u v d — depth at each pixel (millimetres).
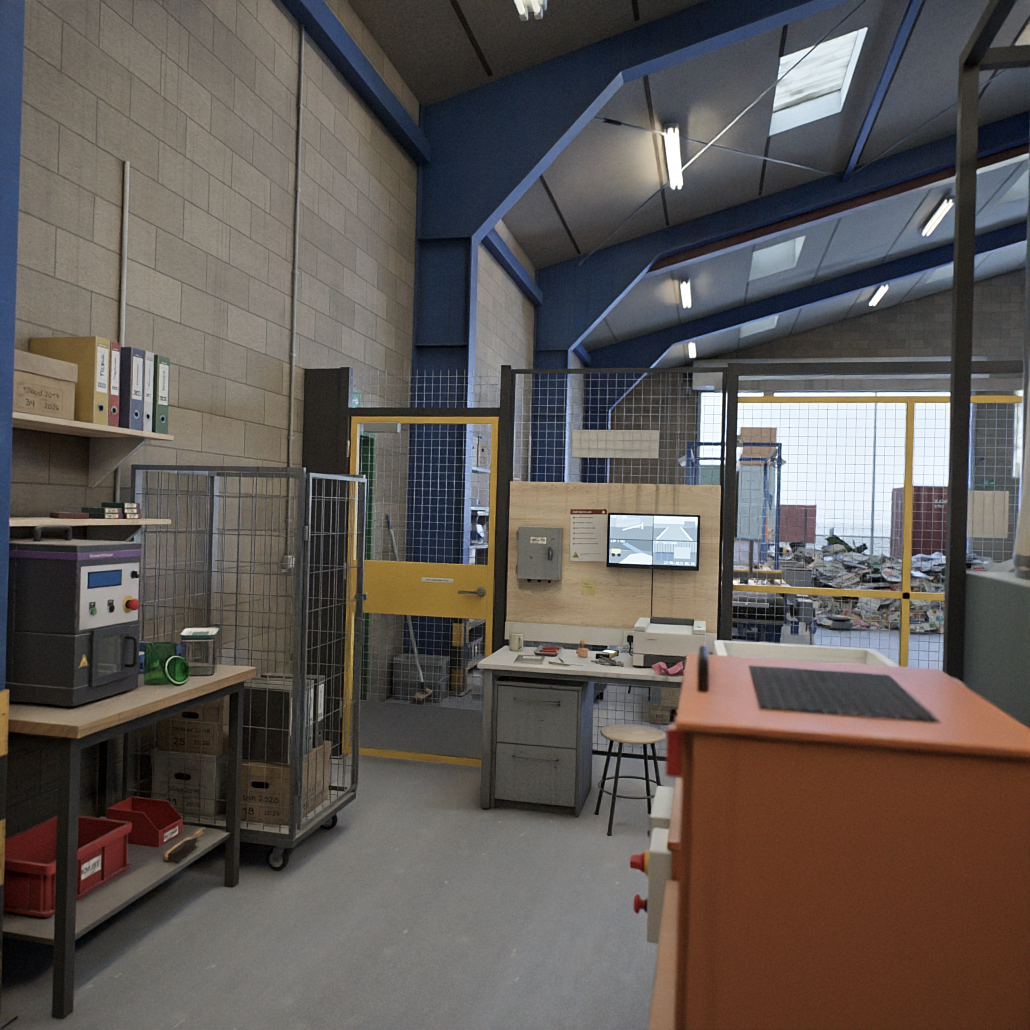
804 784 1155
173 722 3764
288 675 3963
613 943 3054
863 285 15697
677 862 1780
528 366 11679
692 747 1204
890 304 19591
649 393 21020
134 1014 2549
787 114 9483
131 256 3713
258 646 4855
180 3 3997
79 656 2680
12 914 2691
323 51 5427
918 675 1597
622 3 6529
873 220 12852
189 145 4096
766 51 7738
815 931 1150
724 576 4716
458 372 7188
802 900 1154
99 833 3061
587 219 10658
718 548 4707
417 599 5121
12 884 2702
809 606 6759
